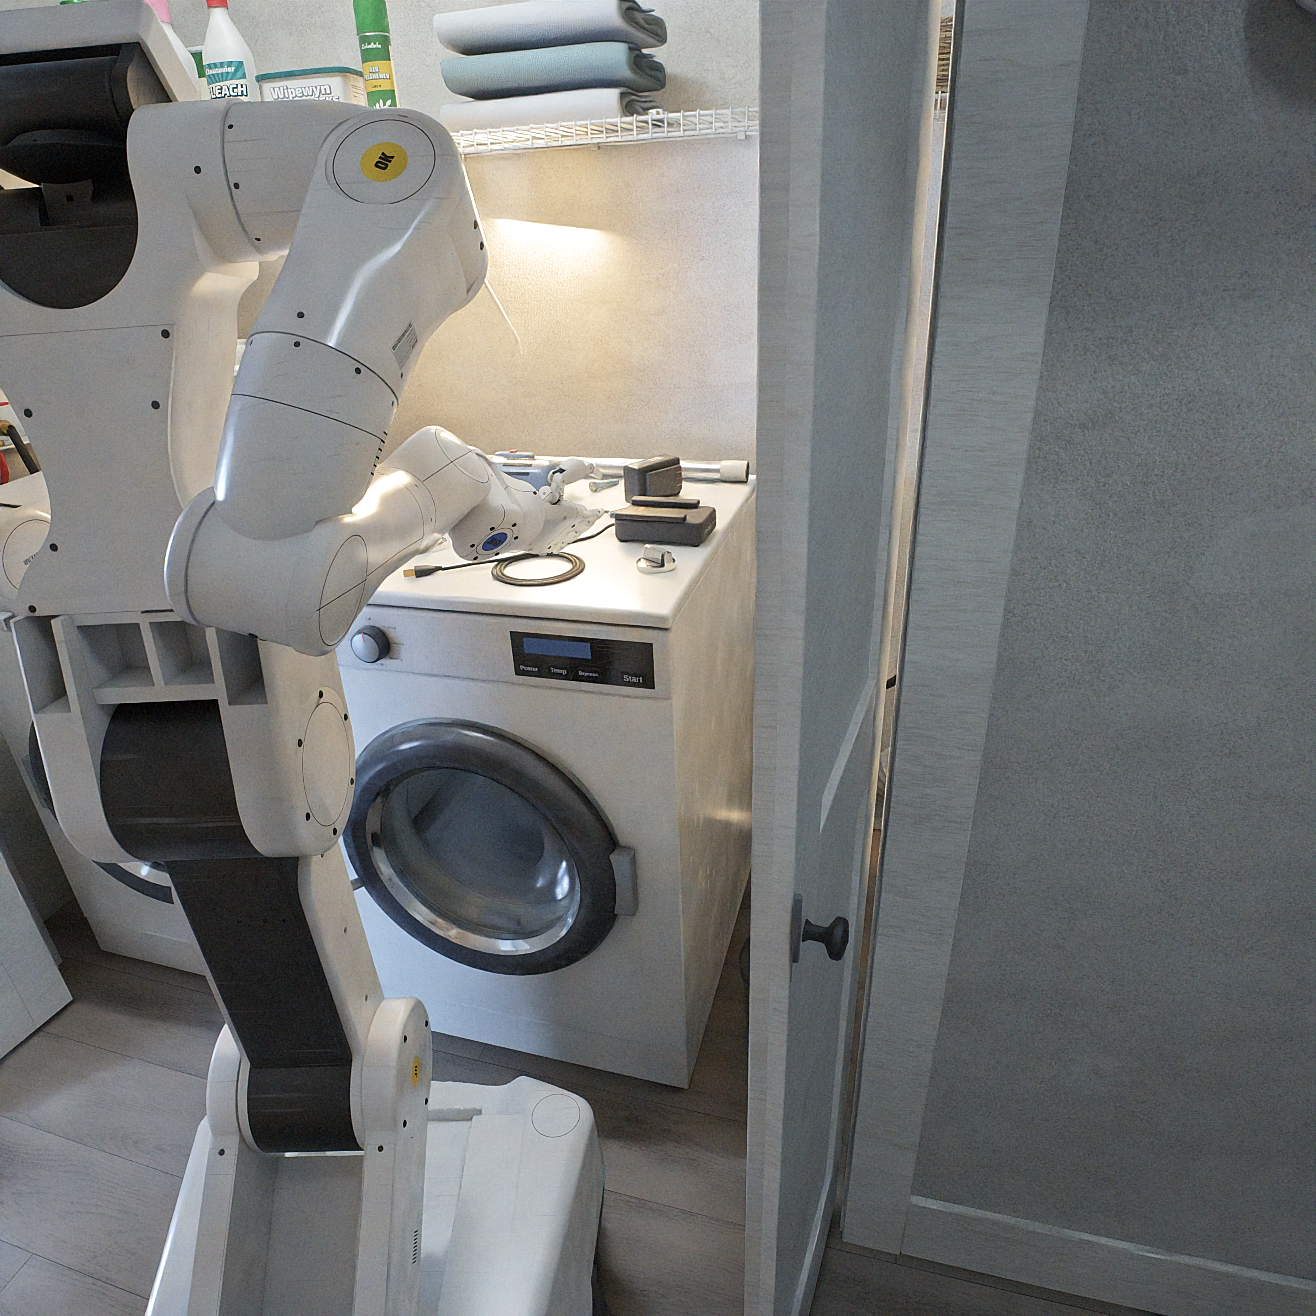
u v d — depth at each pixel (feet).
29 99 1.800
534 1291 3.135
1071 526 2.587
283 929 2.582
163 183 1.794
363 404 1.644
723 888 5.714
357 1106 2.865
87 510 2.031
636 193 5.733
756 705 1.711
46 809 5.739
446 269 1.813
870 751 2.970
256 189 1.815
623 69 4.558
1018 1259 4.097
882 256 2.036
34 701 2.142
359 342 1.623
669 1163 4.830
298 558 1.598
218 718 2.244
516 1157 3.609
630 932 4.677
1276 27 1.951
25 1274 4.375
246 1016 2.770
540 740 4.254
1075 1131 3.680
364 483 1.712
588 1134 3.742
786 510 1.521
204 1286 2.699
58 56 1.865
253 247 1.921
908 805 3.118
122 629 2.298
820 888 2.285
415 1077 3.108
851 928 3.362
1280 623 2.538
